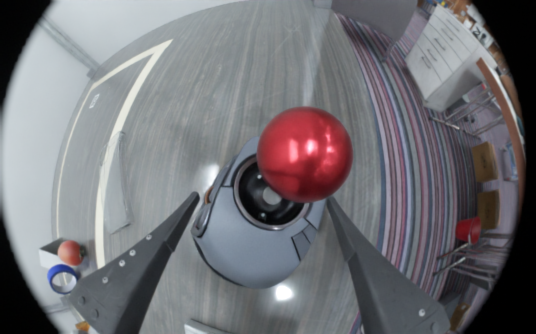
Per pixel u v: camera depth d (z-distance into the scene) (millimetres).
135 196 143
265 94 150
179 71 187
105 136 187
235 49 180
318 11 196
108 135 185
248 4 236
